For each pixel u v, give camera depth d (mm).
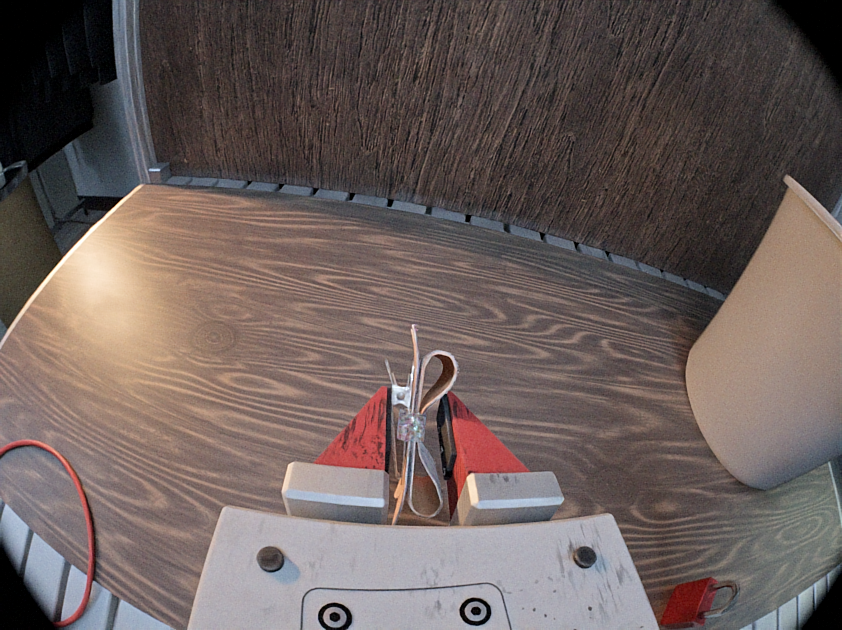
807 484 255
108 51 447
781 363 196
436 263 387
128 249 328
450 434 118
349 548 68
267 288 324
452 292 361
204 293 307
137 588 136
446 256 398
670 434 288
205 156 425
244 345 279
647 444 277
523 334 340
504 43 299
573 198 431
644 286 440
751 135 295
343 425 251
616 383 319
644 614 55
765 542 209
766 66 217
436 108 368
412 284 359
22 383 189
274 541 65
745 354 238
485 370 305
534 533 77
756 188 346
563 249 455
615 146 366
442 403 134
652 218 428
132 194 407
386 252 386
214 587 51
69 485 160
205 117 378
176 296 298
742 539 214
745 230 400
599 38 273
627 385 319
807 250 165
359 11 283
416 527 76
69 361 223
